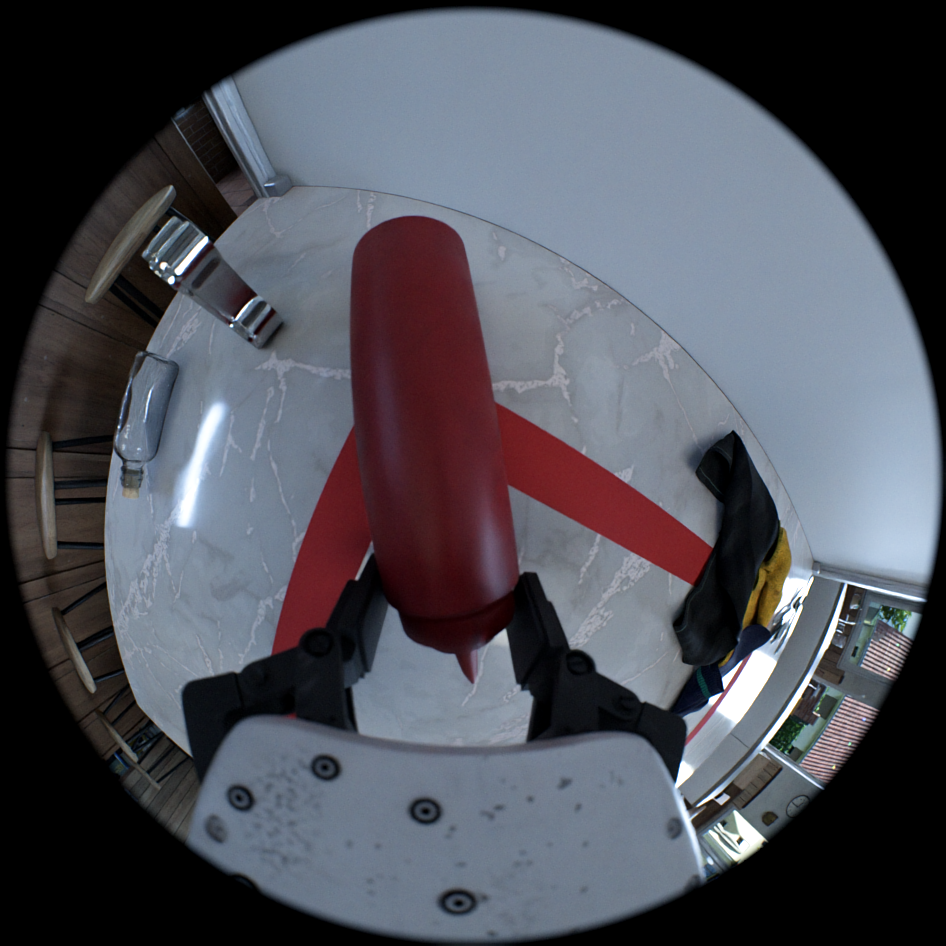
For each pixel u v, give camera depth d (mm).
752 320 84
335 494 120
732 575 132
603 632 139
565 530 135
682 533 146
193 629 104
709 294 94
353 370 81
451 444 74
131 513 95
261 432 115
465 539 74
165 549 102
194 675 100
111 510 88
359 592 75
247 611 112
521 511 132
